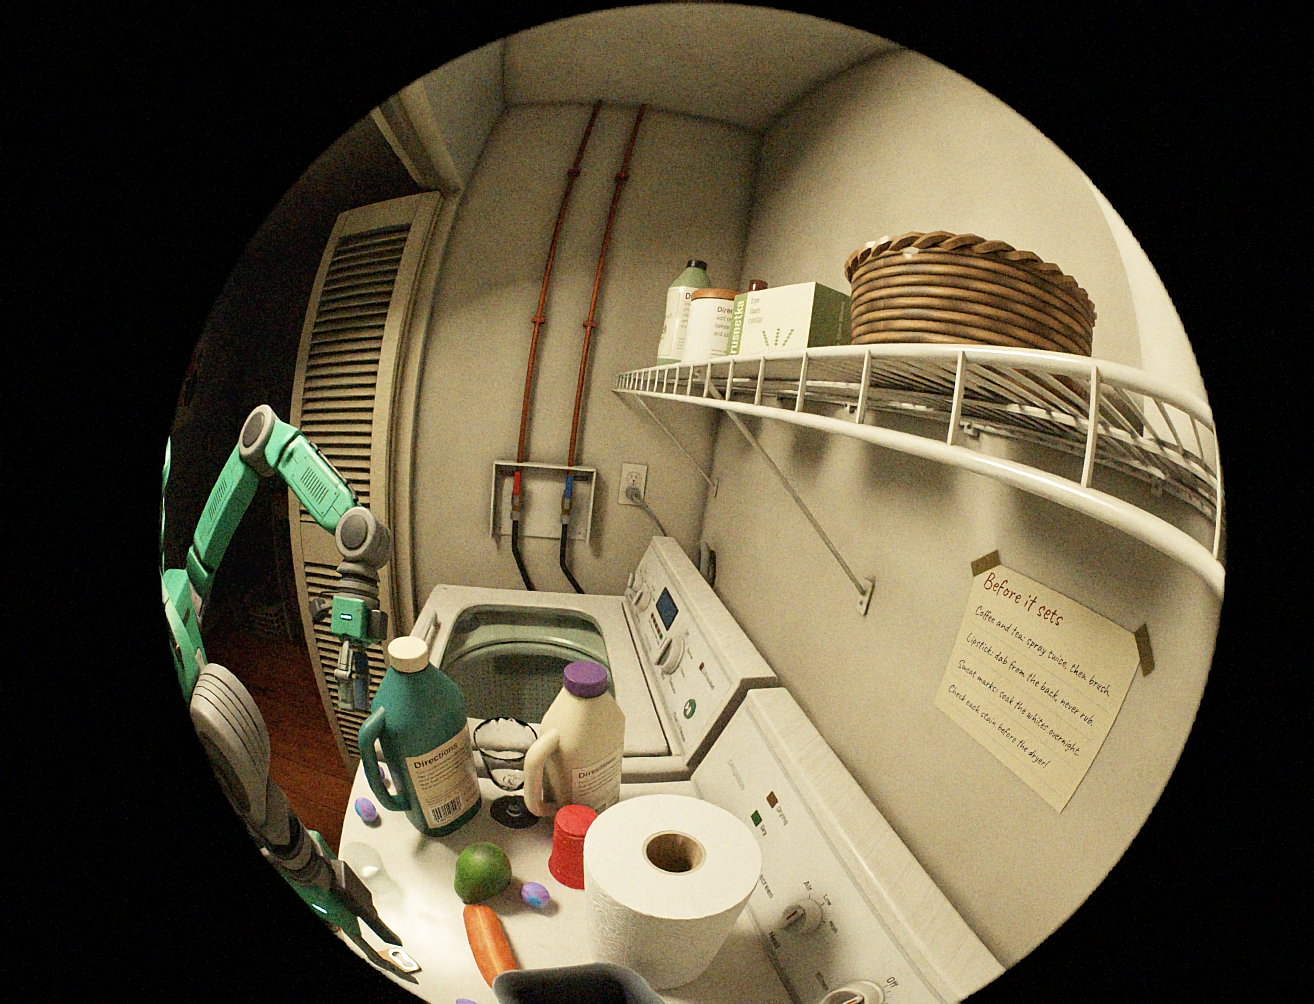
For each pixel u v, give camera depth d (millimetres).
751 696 650
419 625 954
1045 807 306
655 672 961
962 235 206
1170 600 210
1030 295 195
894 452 642
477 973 259
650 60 671
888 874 339
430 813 442
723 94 870
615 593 1462
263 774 116
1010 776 372
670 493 1414
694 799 373
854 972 267
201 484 1420
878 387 360
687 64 695
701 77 772
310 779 1164
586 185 1063
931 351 169
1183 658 173
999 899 299
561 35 430
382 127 371
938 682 521
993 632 444
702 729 724
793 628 895
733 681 709
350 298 886
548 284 1142
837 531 778
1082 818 244
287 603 1920
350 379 953
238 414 1833
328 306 855
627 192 1101
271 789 130
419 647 445
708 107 967
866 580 683
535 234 1081
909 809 517
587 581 1428
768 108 922
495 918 346
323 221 1336
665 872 289
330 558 1062
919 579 579
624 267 1180
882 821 416
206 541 410
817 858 412
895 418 639
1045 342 202
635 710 841
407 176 1239
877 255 277
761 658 755
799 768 507
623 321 1230
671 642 899
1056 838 268
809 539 865
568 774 491
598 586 1442
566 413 1269
